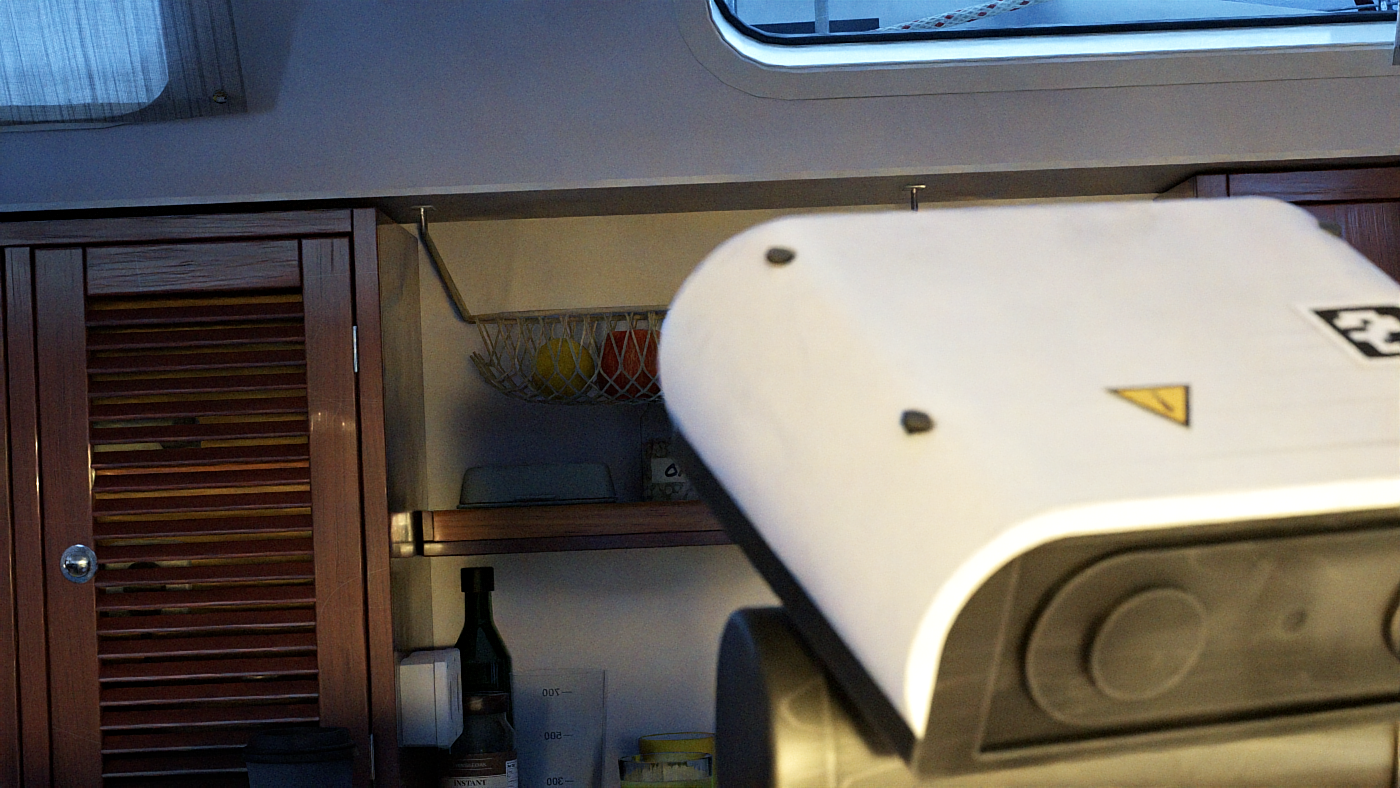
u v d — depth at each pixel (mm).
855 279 471
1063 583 427
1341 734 489
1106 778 483
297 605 3182
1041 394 445
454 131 2832
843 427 444
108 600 2785
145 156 2837
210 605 2779
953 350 453
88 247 2786
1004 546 415
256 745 2623
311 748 2609
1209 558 434
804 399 453
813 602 456
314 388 2783
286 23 2778
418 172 2851
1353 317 483
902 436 436
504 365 3199
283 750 2606
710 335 476
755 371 464
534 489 3082
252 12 2773
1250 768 487
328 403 2783
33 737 2776
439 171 2851
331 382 2784
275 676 3019
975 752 434
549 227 3202
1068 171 2894
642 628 3195
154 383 2791
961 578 415
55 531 2780
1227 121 2846
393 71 2803
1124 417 442
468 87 2812
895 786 477
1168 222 507
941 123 2840
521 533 3057
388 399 2824
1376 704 462
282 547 2785
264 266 2786
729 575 3196
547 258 3202
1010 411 439
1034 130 2845
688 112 2829
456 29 2785
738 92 2821
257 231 2786
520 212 3113
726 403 468
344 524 2781
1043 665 432
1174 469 430
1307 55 2810
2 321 2784
